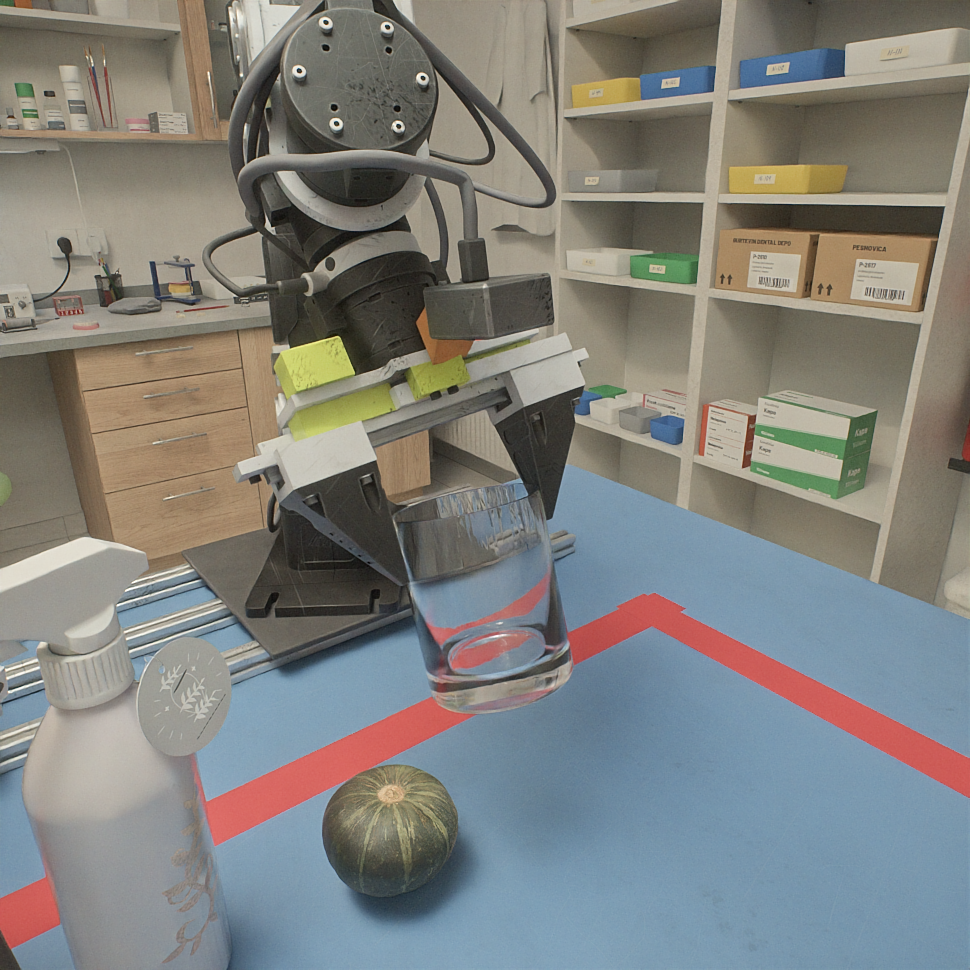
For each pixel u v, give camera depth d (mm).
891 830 454
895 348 1739
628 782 492
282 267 610
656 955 382
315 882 424
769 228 1725
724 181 1685
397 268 370
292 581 671
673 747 522
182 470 2314
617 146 2142
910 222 1652
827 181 1569
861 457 1645
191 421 2286
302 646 599
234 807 476
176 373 2220
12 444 2552
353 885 388
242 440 2400
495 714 557
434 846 392
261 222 388
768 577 743
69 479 2690
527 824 461
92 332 2067
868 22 1626
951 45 1276
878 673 598
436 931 396
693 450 1909
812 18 1700
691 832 454
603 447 2478
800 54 1482
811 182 1538
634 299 2331
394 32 305
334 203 341
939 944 386
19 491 2606
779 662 612
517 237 2746
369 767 507
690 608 691
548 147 2414
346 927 398
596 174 1964
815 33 1719
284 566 698
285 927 399
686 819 463
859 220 1737
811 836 450
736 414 1793
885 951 383
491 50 2469
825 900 410
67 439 2588
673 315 2226
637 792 484
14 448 2559
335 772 503
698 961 379
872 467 1817
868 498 1642
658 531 844
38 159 2365
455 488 914
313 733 539
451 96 2861
